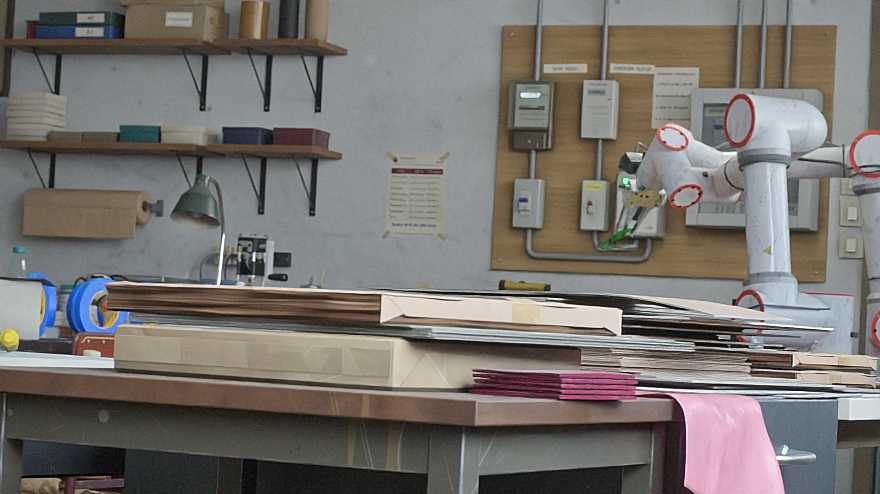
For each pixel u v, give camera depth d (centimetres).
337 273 764.5
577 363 201.0
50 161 806.5
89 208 784.5
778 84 711.8
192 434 180.5
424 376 180.5
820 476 244.6
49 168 806.5
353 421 173.5
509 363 191.2
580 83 735.3
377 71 763.3
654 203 529.5
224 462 223.5
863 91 703.8
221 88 784.0
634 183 526.7
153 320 195.8
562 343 191.6
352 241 763.1
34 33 794.6
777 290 465.7
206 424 179.9
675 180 509.3
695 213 705.7
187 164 787.2
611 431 194.3
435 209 752.9
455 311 185.9
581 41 736.0
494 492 216.0
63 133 784.9
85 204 784.9
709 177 512.6
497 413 169.1
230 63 783.3
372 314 179.7
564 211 734.9
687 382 237.5
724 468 210.5
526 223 733.3
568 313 197.9
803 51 709.5
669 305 248.1
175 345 189.6
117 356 193.2
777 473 221.7
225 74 783.8
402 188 757.6
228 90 783.0
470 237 748.0
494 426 173.9
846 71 706.1
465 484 169.1
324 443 174.6
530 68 741.8
